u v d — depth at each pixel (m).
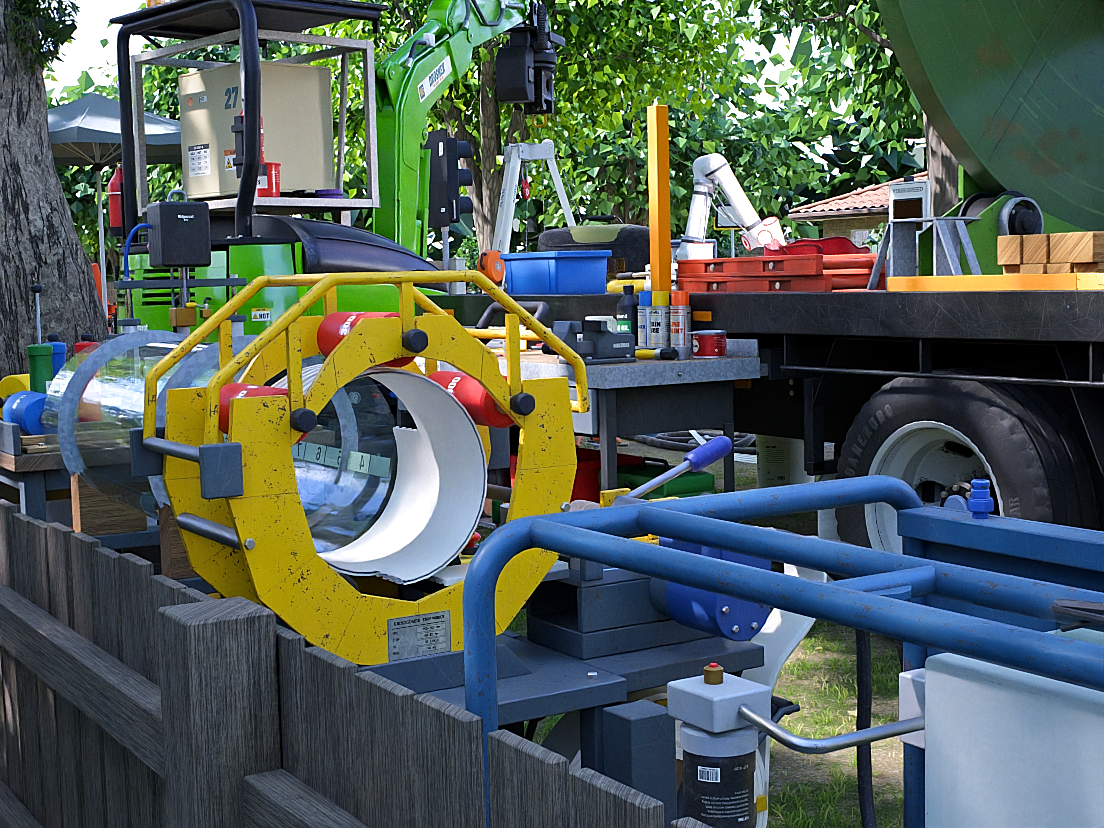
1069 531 1.604
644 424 4.470
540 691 1.956
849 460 4.394
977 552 1.735
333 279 1.870
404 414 5.457
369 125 7.399
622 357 4.520
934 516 1.726
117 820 2.019
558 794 1.080
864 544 4.382
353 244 6.780
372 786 1.326
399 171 8.041
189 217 5.710
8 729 2.535
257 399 1.830
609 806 1.010
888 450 4.303
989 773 1.058
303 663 1.443
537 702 1.938
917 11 4.281
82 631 2.105
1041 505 3.850
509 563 2.029
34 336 9.933
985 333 3.870
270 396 1.839
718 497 1.644
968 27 4.389
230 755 1.465
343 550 2.207
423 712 1.231
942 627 1.056
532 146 10.360
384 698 1.293
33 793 2.420
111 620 1.978
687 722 1.693
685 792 1.707
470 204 12.183
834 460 4.607
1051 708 1.009
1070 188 4.657
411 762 1.279
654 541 2.160
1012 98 4.501
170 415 2.014
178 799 1.488
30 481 2.963
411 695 1.275
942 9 4.331
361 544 2.212
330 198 7.268
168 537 2.324
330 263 6.656
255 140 6.602
